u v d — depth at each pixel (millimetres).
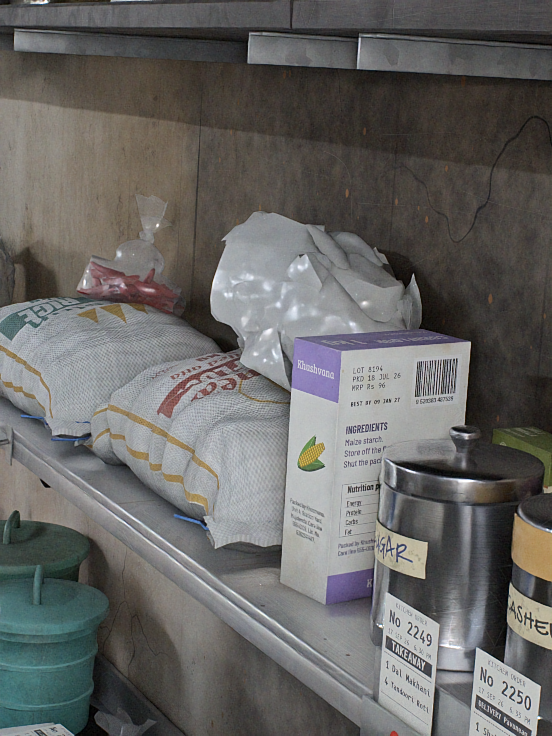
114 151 2436
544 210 1476
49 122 2699
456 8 1001
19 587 2289
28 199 2814
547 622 1102
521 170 1505
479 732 1063
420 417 1413
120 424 1749
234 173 2062
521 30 942
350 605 1394
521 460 1272
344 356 1349
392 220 1717
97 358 1945
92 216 2532
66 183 2634
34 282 2802
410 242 1686
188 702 2264
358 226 1783
